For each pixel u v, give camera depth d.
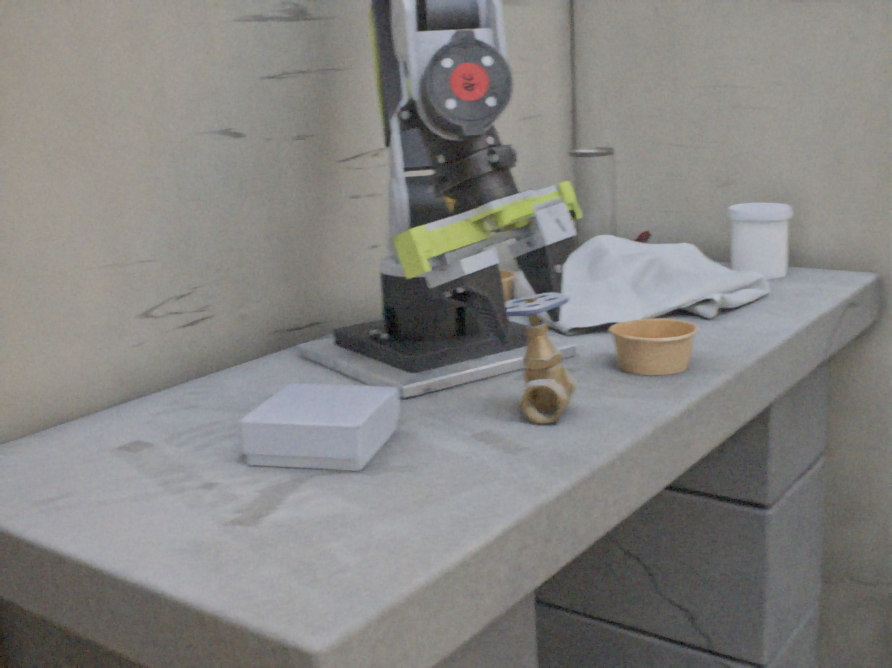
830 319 1.121
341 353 0.990
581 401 0.852
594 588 1.323
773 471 1.147
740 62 1.321
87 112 0.860
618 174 1.459
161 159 0.925
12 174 0.812
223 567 0.595
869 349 1.307
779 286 1.228
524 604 0.739
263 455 0.743
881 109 1.234
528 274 0.838
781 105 1.303
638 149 1.432
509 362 0.938
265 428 0.734
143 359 0.932
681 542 1.231
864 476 1.348
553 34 1.421
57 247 0.851
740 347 0.983
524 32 1.364
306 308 1.093
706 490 1.196
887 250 1.267
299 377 0.961
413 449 0.764
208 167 0.968
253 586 0.571
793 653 1.286
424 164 0.940
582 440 0.764
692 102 1.371
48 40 0.824
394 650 0.554
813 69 1.270
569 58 1.461
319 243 1.098
